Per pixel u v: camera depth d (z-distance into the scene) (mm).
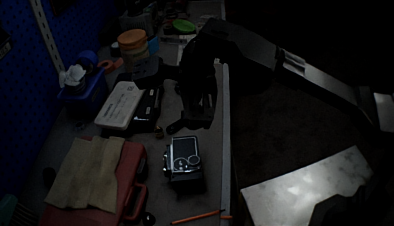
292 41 2602
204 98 415
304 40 2623
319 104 2097
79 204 607
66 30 986
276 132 1930
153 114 865
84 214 592
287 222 609
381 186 369
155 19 1375
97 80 917
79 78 829
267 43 328
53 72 920
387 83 2215
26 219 588
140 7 1250
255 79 318
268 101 2185
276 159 1753
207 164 750
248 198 681
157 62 396
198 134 836
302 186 681
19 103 722
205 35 329
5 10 601
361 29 3154
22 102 738
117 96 885
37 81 819
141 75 390
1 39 489
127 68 1085
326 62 2549
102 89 982
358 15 3557
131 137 852
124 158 716
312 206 629
